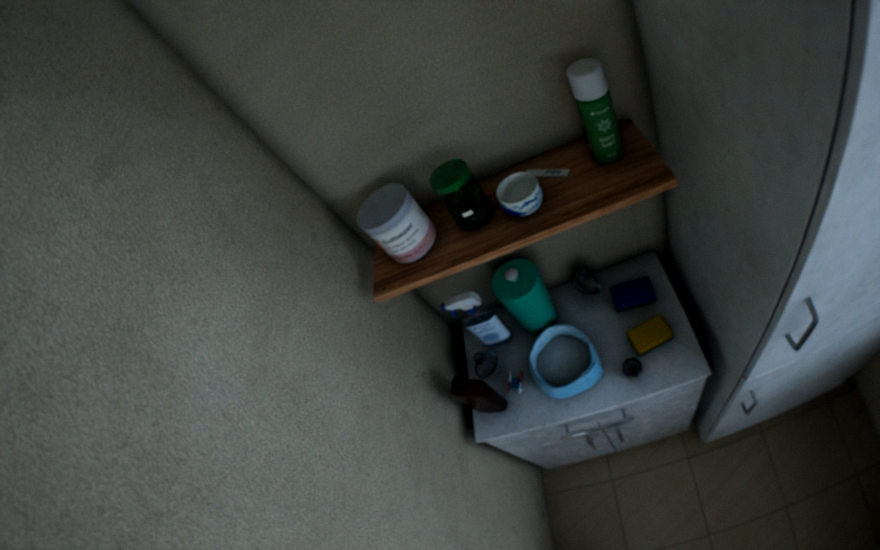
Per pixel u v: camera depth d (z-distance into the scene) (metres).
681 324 0.870
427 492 0.756
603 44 0.582
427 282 0.736
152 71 0.471
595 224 0.932
